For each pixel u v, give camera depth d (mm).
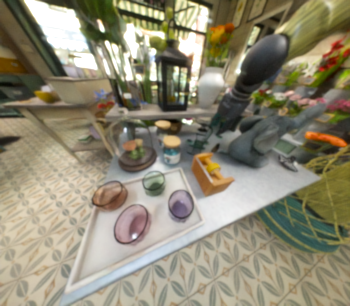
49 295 496
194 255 648
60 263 580
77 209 811
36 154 1280
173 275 575
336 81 1163
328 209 655
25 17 1721
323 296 556
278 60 178
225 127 354
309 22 155
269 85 1793
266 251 690
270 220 750
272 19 1608
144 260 175
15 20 1626
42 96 722
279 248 709
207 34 390
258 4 1759
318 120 1035
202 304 508
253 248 698
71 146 1467
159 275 572
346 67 1078
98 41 286
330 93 1074
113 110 396
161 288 537
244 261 643
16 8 1609
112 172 324
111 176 312
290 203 783
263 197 293
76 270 149
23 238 651
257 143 313
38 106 728
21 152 1288
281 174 377
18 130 1711
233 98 270
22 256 590
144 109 442
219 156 440
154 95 1345
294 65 1369
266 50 176
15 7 1597
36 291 502
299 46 171
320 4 146
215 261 633
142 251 169
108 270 150
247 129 396
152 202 250
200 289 544
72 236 677
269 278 594
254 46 191
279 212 704
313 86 1251
